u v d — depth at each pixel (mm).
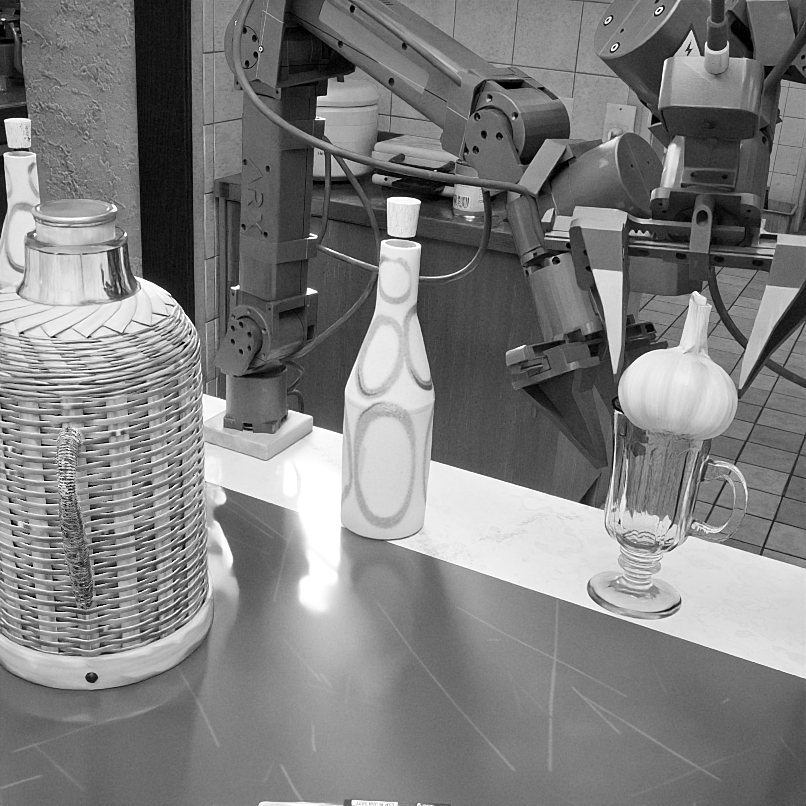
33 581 667
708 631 805
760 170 555
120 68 2278
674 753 676
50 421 621
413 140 2336
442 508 958
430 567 864
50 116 2413
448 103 764
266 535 894
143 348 636
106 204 659
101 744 650
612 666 757
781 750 683
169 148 2257
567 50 2317
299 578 837
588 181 709
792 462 3034
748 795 644
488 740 677
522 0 2324
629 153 706
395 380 848
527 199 729
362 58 814
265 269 955
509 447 2260
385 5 811
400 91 799
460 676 736
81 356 616
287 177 926
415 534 913
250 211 947
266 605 800
